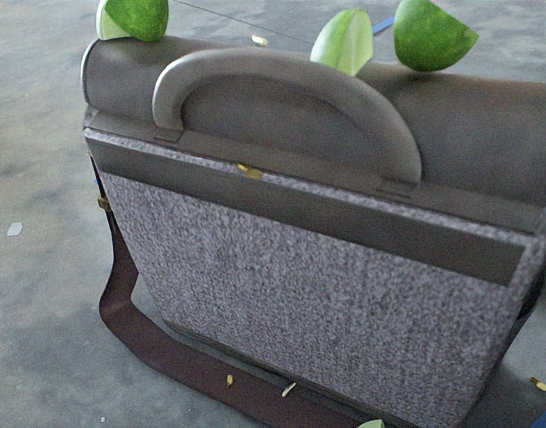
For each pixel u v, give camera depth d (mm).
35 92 959
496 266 248
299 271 333
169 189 341
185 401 484
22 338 563
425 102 242
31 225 694
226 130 301
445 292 279
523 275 247
